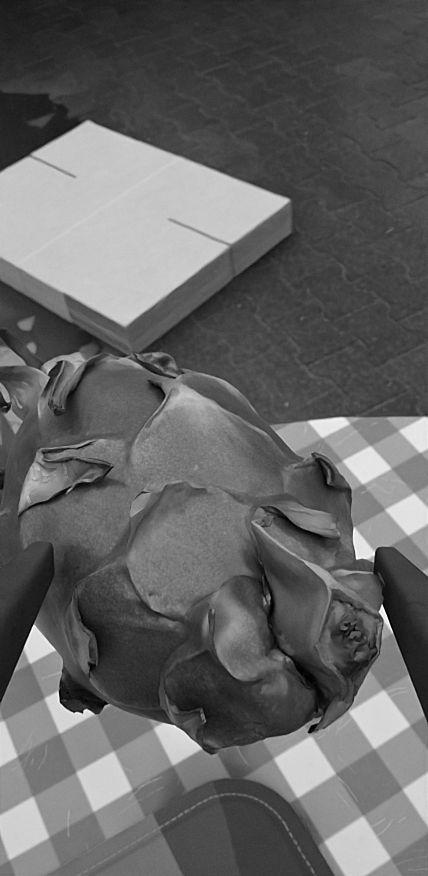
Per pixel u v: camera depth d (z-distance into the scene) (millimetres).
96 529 148
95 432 162
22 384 205
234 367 1945
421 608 120
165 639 137
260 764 297
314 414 1817
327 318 2028
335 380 1881
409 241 2206
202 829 283
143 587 137
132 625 139
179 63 3119
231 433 158
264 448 159
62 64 3234
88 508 150
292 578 126
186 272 2038
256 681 128
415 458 385
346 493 167
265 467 153
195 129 2747
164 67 3109
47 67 3231
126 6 3595
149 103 2915
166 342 2029
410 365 1890
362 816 281
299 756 297
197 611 133
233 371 1935
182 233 2157
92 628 145
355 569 141
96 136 2572
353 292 2085
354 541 358
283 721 128
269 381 1902
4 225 2280
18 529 159
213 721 139
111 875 275
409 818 278
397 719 303
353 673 125
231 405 173
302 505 147
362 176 2446
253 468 152
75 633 148
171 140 2712
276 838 278
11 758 308
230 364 1952
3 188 2414
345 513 166
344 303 2059
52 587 154
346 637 121
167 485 139
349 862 271
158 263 2077
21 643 124
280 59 3053
